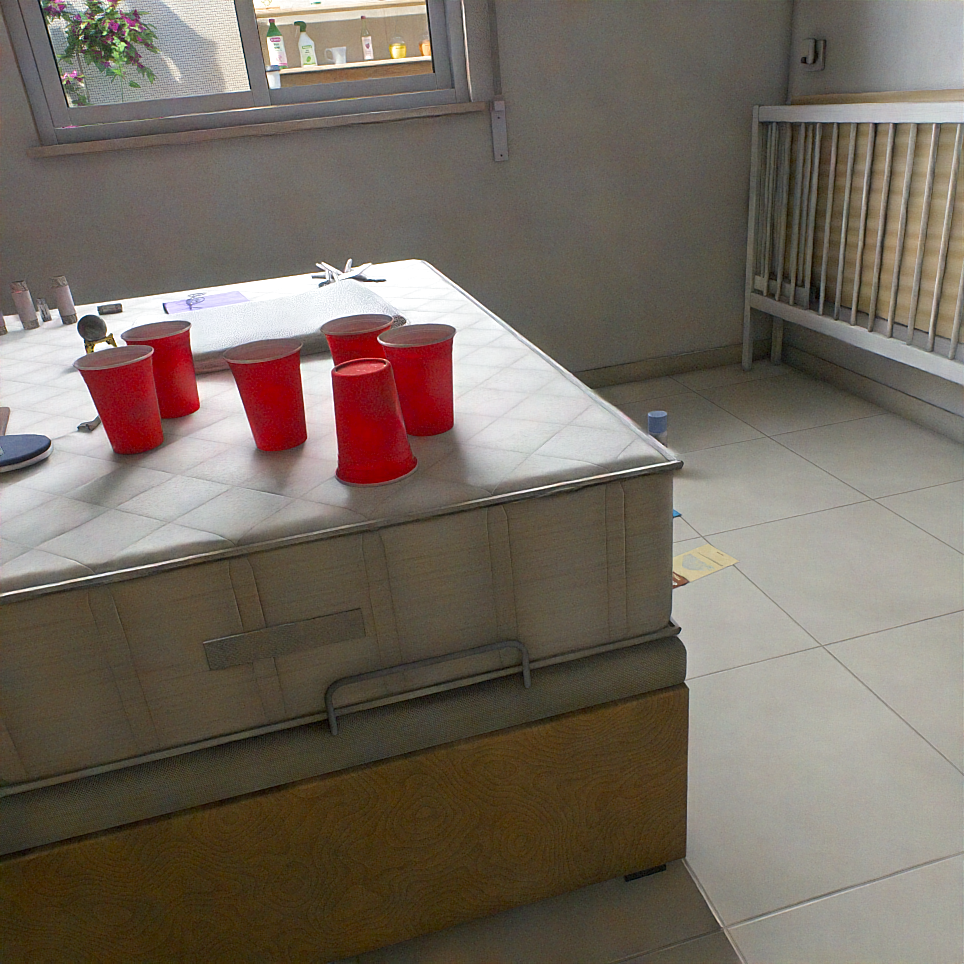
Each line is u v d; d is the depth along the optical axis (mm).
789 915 1049
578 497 882
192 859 917
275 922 984
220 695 866
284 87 2383
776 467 2218
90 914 911
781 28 2606
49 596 781
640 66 2544
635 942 1036
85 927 916
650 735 1018
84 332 1490
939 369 2062
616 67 2528
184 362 1143
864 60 2338
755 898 1075
